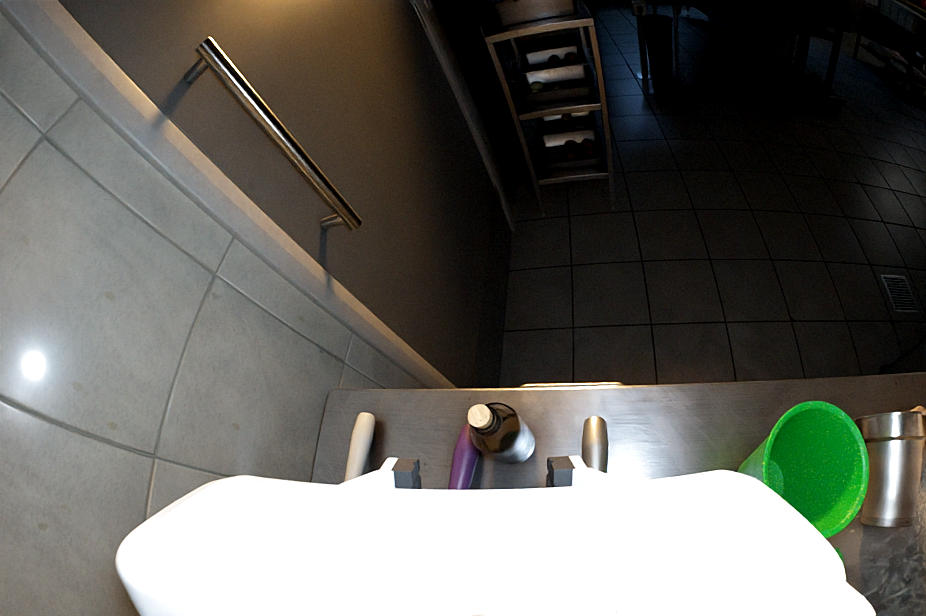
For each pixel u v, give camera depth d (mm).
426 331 805
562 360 1303
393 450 358
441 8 823
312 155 445
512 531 87
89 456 174
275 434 398
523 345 1377
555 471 144
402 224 706
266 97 340
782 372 1005
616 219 1472
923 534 139
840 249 1048
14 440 104
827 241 1085
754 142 1405
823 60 1520
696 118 1593
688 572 66
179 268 271
